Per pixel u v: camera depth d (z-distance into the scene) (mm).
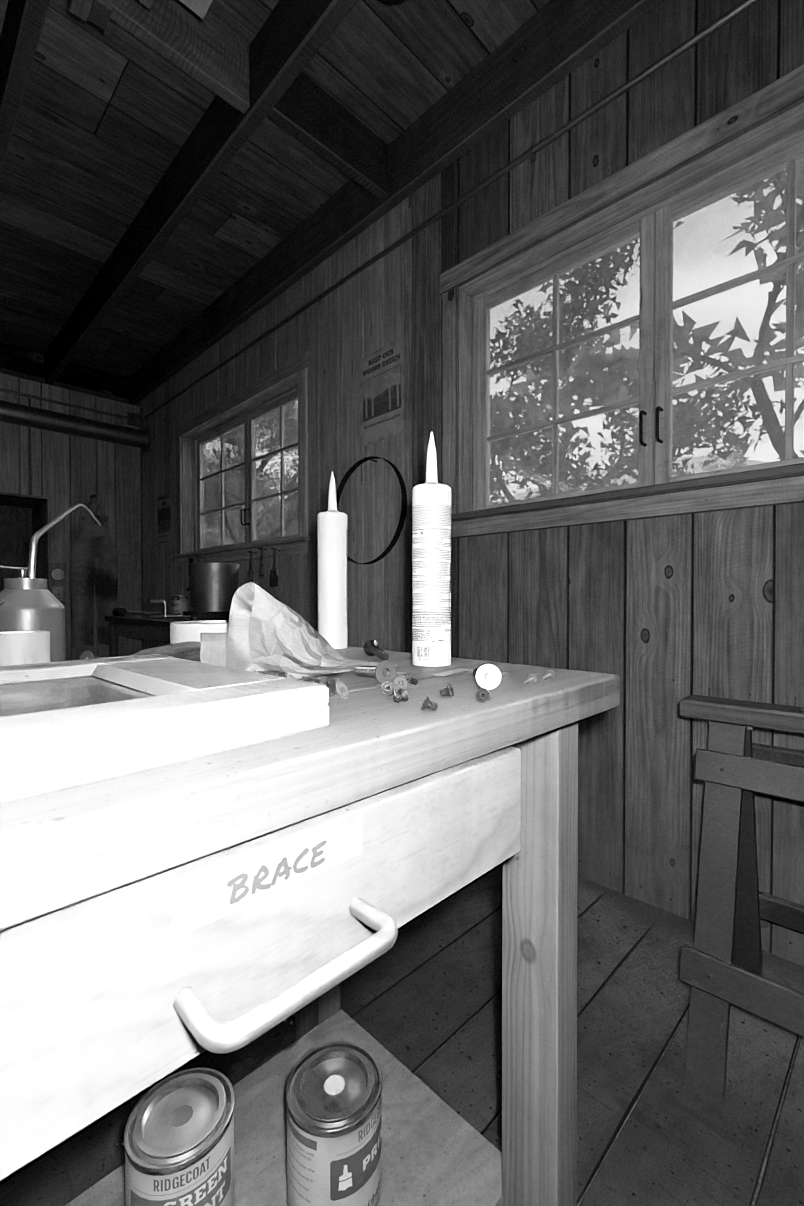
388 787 324
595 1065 1026
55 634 583
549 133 1766
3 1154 189
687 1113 930
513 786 424
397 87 1945
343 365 2564
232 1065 1027
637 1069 1017
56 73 1892
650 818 1555
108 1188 604
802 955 1300
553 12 1649
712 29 1404
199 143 2077
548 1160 548
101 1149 871
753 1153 863
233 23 1727
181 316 3532
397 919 331
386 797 326
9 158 2258
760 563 1354
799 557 1296
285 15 1632
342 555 858
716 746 1094
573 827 560
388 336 2335
